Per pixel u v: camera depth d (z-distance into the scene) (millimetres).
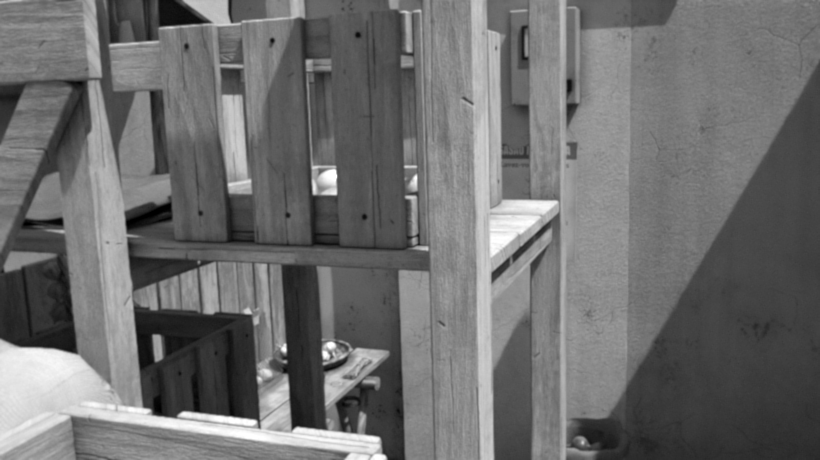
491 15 2913
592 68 2822
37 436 609
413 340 3243
